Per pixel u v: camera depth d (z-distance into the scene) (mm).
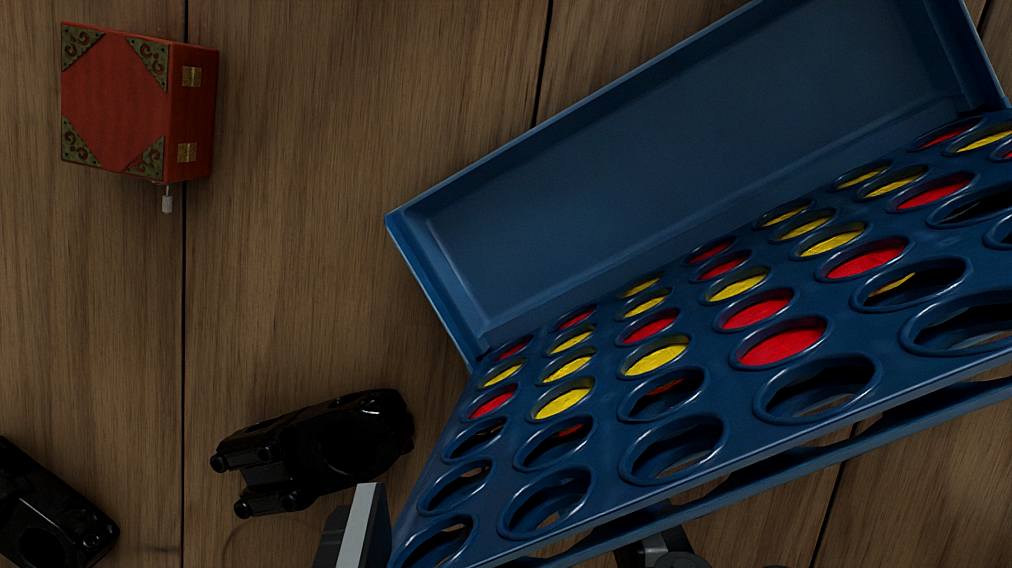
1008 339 122
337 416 335
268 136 337
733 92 296
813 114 293
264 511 349
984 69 257
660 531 141
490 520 167
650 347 222
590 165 314
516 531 170
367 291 349
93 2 334
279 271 354
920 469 326
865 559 342
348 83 324
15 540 391
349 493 382
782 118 295
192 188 351
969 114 270
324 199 340
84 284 376
